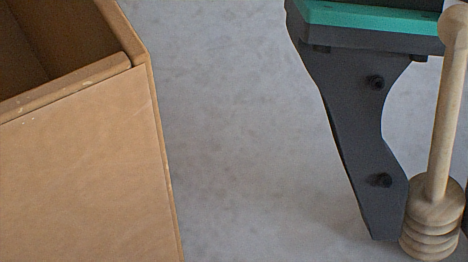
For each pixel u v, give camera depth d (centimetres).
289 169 41.2
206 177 41.2
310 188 40.7
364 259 38.9
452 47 30.8
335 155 41.5
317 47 33.3
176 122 42.7
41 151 28.1
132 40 27.7
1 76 43.5
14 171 28.1
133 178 30.7
